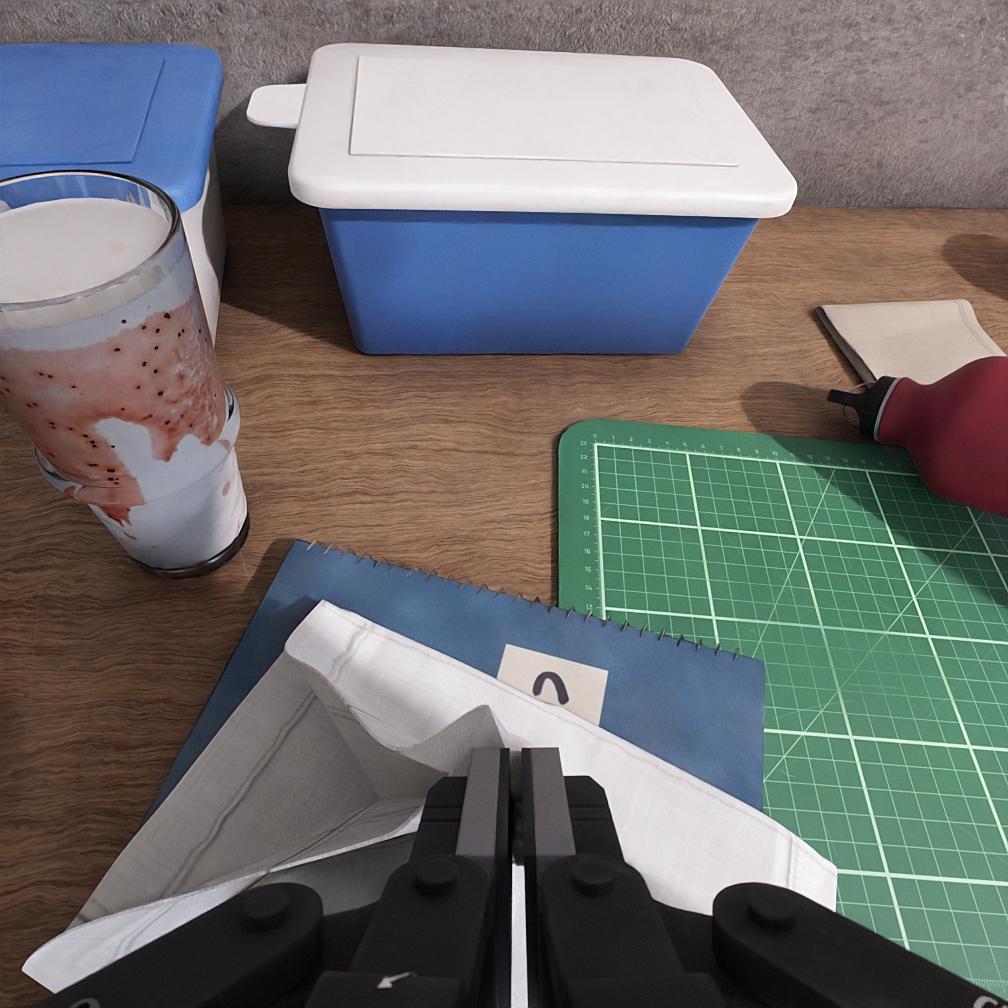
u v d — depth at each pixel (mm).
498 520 324
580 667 266
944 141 515
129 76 338
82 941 179
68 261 195
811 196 539
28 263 193
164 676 265
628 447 356
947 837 245
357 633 266
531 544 317
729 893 73
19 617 276
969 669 289
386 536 314
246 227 466
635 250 339
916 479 357
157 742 249
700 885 217
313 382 374
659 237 333
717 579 309
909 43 455
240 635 278
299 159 298
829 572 315
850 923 67
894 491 350
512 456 350
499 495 334
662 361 406
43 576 289
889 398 340
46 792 236
